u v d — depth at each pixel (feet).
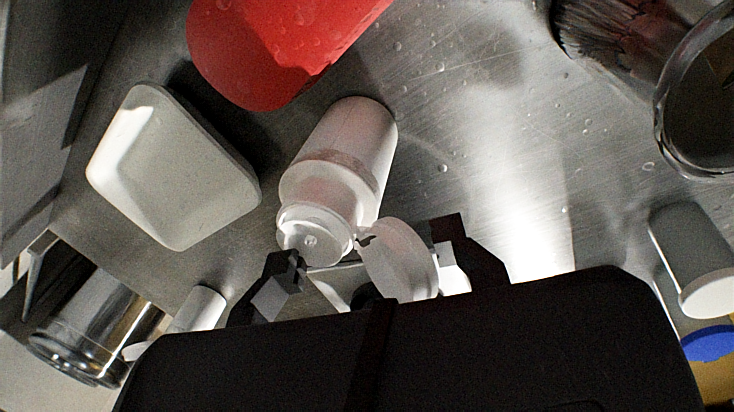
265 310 0.496
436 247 0.447
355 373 0.297
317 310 1.493
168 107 0.866
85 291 3.205
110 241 1.521
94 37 0.667
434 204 0.920
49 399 4.146
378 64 0.688
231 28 0.445
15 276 2.726
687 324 5.417
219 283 1.532
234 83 0.506
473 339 0.303
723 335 0.673
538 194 0.823
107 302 3.229
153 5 0.680
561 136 0.705
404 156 0.834
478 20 0.587
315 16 0.414
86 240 1.590
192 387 0.361
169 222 1.226
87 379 3.779
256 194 0.901
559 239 0.909
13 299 3.429
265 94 0.513
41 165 0.957
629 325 0.260
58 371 4.388
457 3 0.575
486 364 0.283
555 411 0.244
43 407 4.043
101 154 0.942
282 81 0.494
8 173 0.782
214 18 0.438
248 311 0.454
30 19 0.446
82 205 1.353
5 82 0.509
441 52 0.643
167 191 1.122
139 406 0.358
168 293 1.777
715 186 0.682
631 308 0.269
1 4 0.390
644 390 0.222
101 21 0.639
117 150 0.997
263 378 0.343
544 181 0.793
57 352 2.723
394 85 0.713
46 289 4.658
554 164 0.755
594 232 0.864
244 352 0.375
